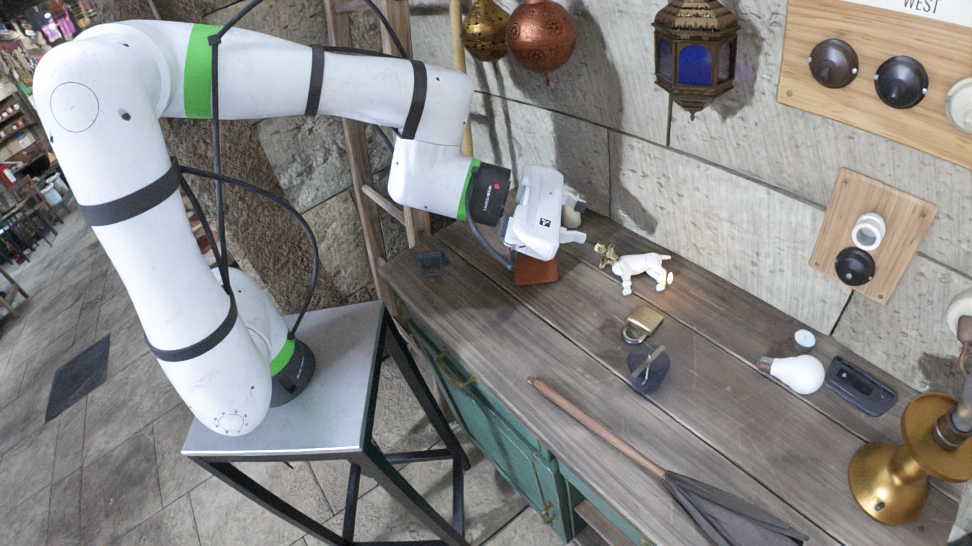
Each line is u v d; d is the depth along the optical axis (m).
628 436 0.584
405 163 0.646
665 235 0.842
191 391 0.442
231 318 0.459
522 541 1.216
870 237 0.465
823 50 0.398
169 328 0.395
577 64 0.779
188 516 1.383
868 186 0.452
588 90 0.797
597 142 0.863
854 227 0.496
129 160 0.304
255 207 1.230
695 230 0.768
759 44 0.489
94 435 1.746
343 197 1.420
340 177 1.376
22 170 5.489
